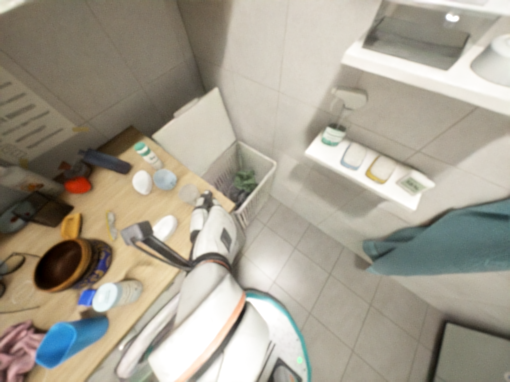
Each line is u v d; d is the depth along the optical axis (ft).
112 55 1.889
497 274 2.029
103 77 1.928
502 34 0.911
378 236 3.032
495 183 1.401
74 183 1.789
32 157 1.818
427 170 1.668
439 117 1.321
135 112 2.396
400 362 3.238
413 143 1.572
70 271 1.431
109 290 1.196
